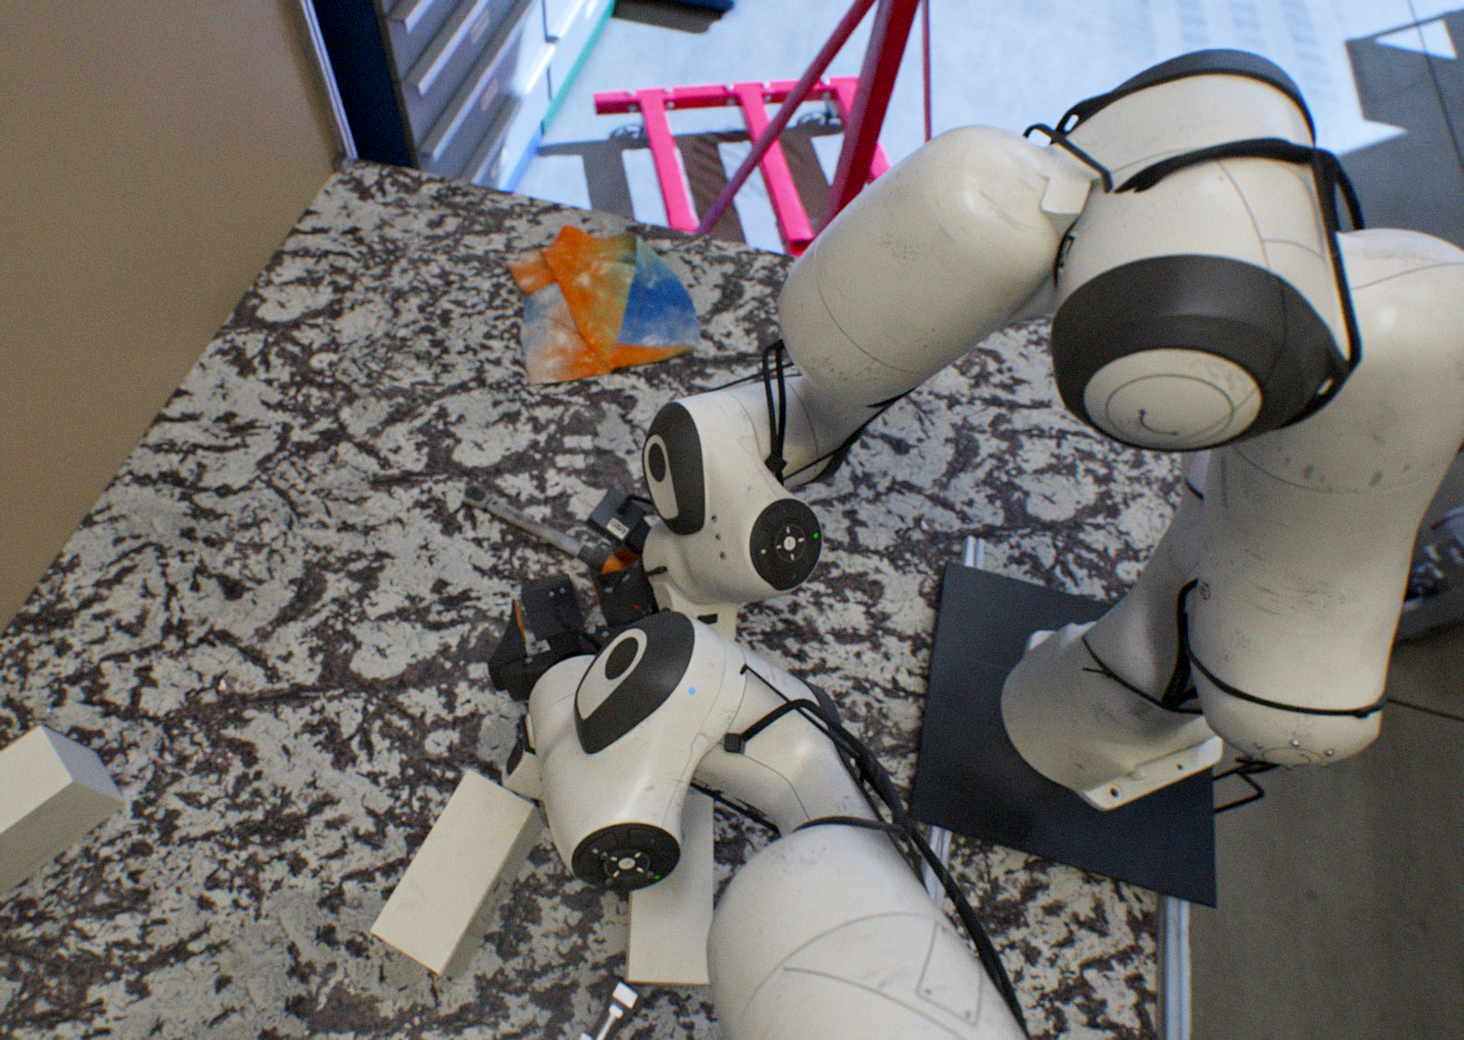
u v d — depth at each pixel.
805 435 0.730
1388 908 1.520
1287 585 0.515
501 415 1.109
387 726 0.906
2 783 0.769
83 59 0.850
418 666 0.940
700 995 0.791
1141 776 0.833
